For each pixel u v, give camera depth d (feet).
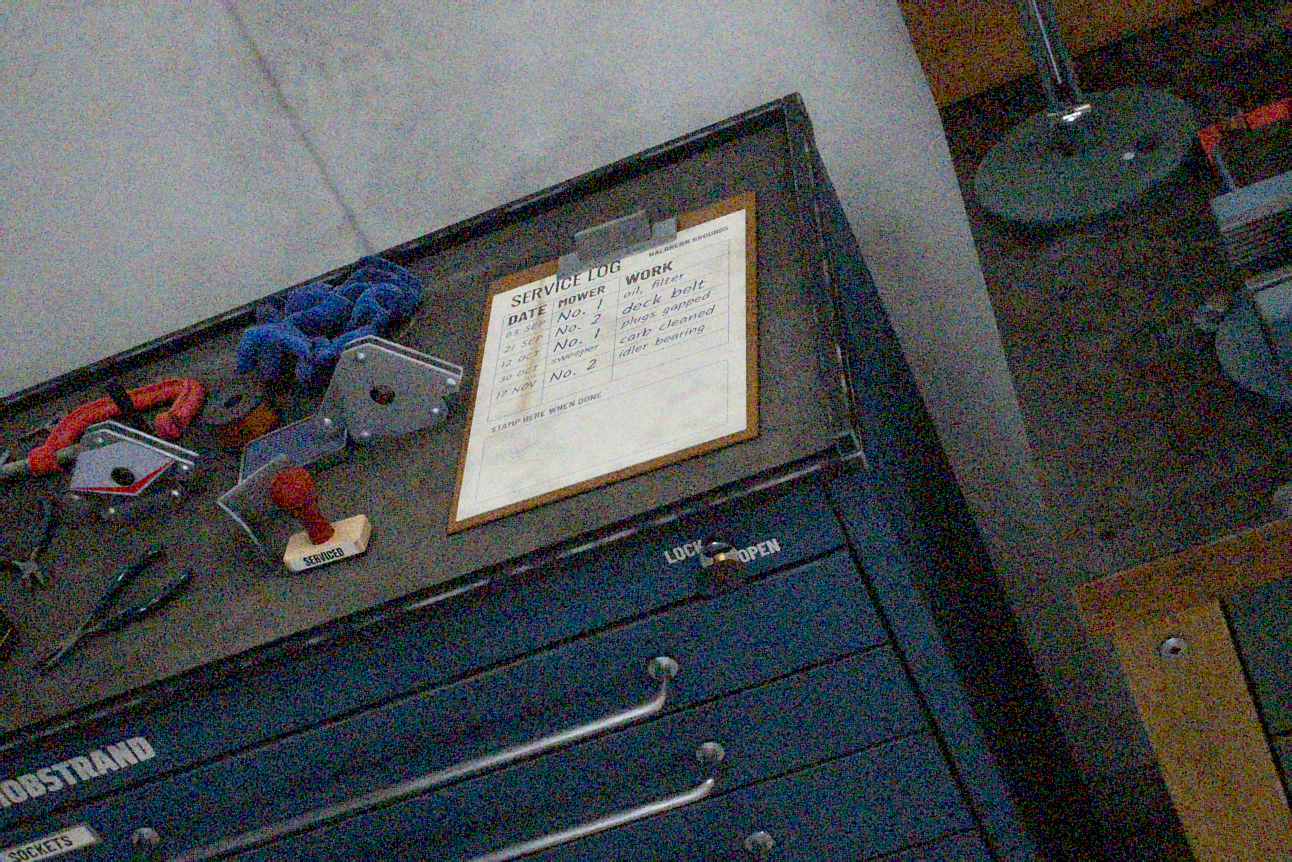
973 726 4.922
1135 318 4.729
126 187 6.019
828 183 5.732
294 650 4.733
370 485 5.098
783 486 4.492
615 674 4.801
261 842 5.089
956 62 5.715
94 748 4.920
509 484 4.823
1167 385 4.504
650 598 4.686
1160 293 4.762
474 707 4.852
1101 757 7.310
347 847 5.102
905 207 6.083
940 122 5.932
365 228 6.102
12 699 5.004
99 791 4.997
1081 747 7.282
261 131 5.925
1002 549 6.790
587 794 5.011
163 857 4.951
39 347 6.318
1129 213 5.041
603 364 5.059
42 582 5.341
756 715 4.876
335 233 6.110
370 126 5.920
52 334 6.292
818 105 5.898
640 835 5.090
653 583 4.662
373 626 4.696
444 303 5.657
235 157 5.969
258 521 5.129
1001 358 6.378
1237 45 5.439
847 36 5.782
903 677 4.816
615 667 4.789
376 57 5.802
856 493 4.538
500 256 5.735
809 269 4.963
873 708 4.869
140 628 5.019
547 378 5.112
